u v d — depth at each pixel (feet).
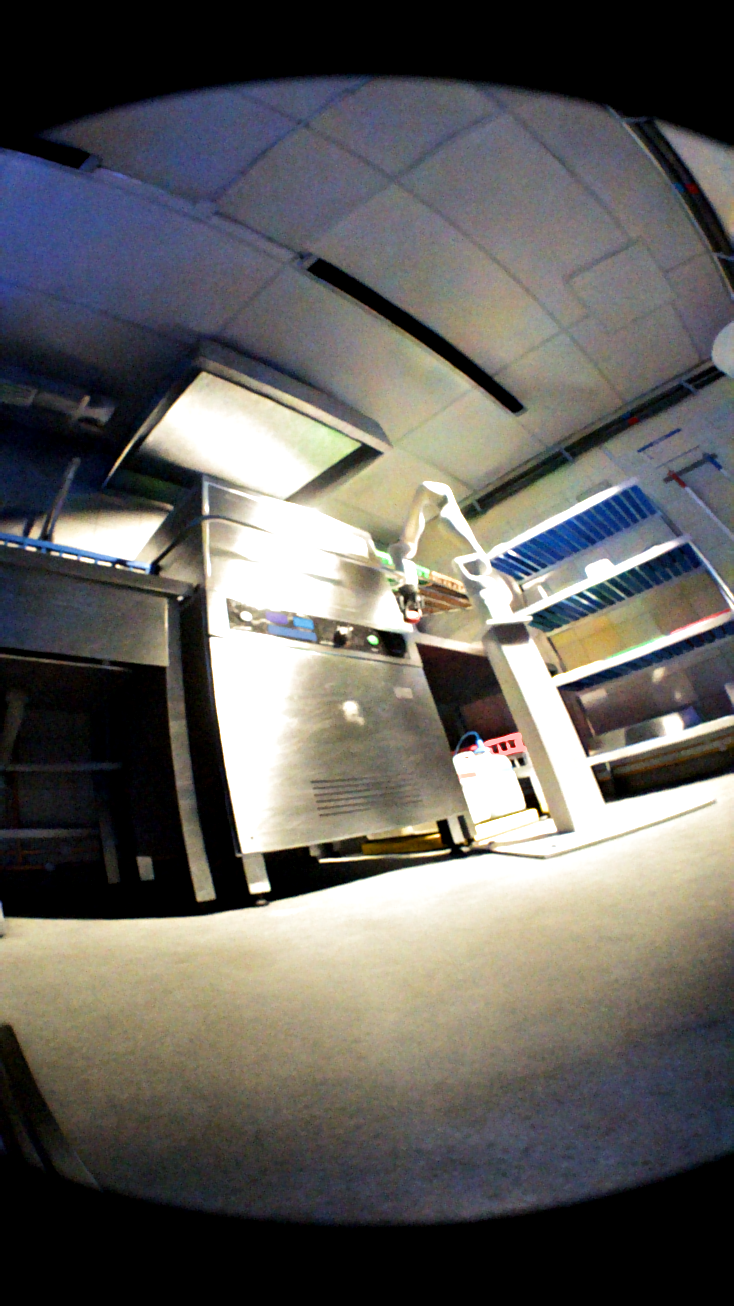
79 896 3.267
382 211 3.457
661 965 0.706
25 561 2.626
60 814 3.797
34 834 3.370
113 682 3.338
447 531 4.833
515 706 3.936
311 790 3.032
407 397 6.912
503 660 4.024
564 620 7.349
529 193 3.144
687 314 5.126
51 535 3.779
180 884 4.002
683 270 4.218
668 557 5.646
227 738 2.849
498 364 6.341
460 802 3.951
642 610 6.910
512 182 2.979
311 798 2.993
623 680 6.702
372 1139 0.304
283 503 4.859
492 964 0.986
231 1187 0.190
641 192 2.884
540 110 1.724
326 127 2.091
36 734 4.076
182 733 2.888
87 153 1.806
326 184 2.971
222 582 3.562
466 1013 0.709
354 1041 0.641
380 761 3.612
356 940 1.463
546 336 5.767
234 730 2.917
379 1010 0.792
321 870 4.127
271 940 1.588
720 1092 0.242
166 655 3.072
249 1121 0.356
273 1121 0.358
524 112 1.791
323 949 1.387
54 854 3.528
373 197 3.228
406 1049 0.583
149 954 1.421
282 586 4.073
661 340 5.766
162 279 4.004
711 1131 0.174
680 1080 0.300
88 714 4.579
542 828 4.371
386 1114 0.367
